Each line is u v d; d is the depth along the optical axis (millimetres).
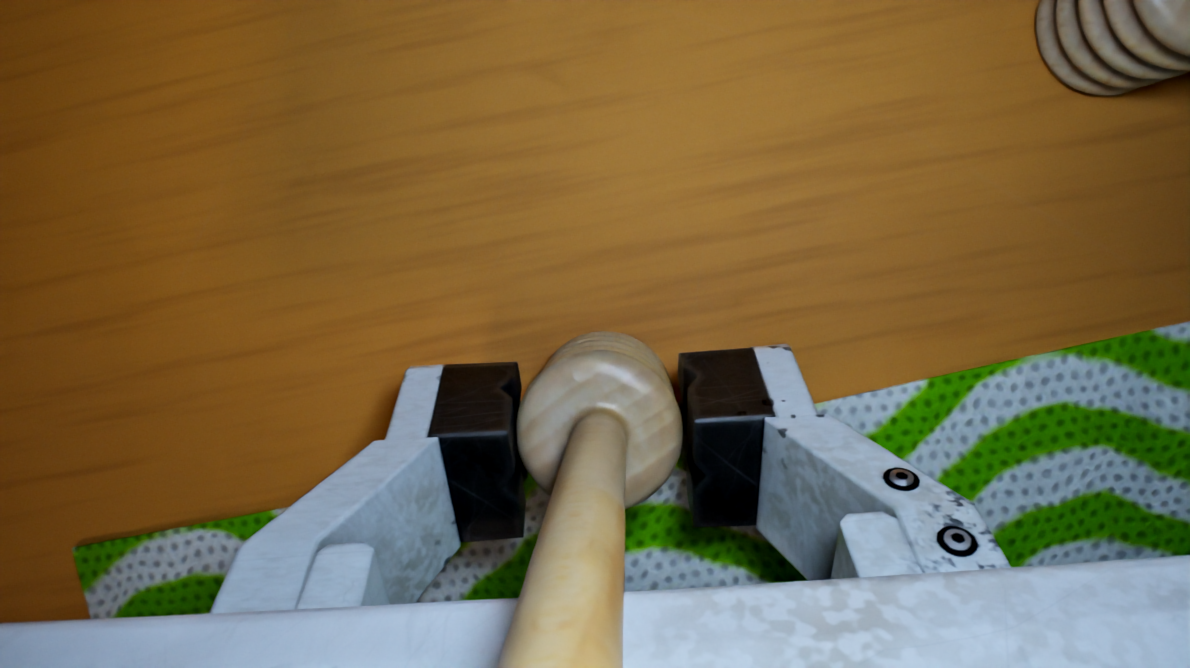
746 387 99
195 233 123
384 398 125
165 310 125
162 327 125
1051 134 116
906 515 78
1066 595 60
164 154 122
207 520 128
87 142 123
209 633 62
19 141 123
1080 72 111
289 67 120
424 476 93
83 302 125
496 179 121
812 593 62
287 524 81
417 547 95
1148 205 117
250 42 120
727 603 62
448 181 121
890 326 120
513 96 119
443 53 119
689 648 58
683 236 120
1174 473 120
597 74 118
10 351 127
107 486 128
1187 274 118
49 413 128
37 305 126
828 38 116
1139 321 119
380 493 86
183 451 127
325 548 78
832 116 118
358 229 122
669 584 125
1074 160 117
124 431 127
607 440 82
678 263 121
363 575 75
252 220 123
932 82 116
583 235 121
